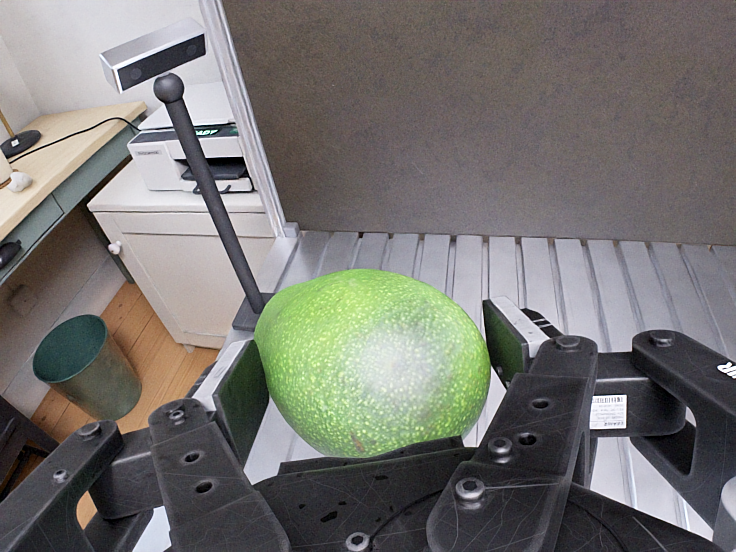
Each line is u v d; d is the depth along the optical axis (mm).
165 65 352
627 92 458
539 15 425
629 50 427
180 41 346
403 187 610
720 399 61
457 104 513
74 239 1536
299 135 583
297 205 669
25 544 57
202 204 942
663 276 541
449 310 124
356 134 567
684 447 78
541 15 425
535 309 531
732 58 402
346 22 470
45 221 948
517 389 70
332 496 62
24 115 1278
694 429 82
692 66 420
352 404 111
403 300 123
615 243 1089
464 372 114
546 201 580
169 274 1157
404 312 119
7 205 869
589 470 80
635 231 582
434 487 60
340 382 113
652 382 81
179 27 352
